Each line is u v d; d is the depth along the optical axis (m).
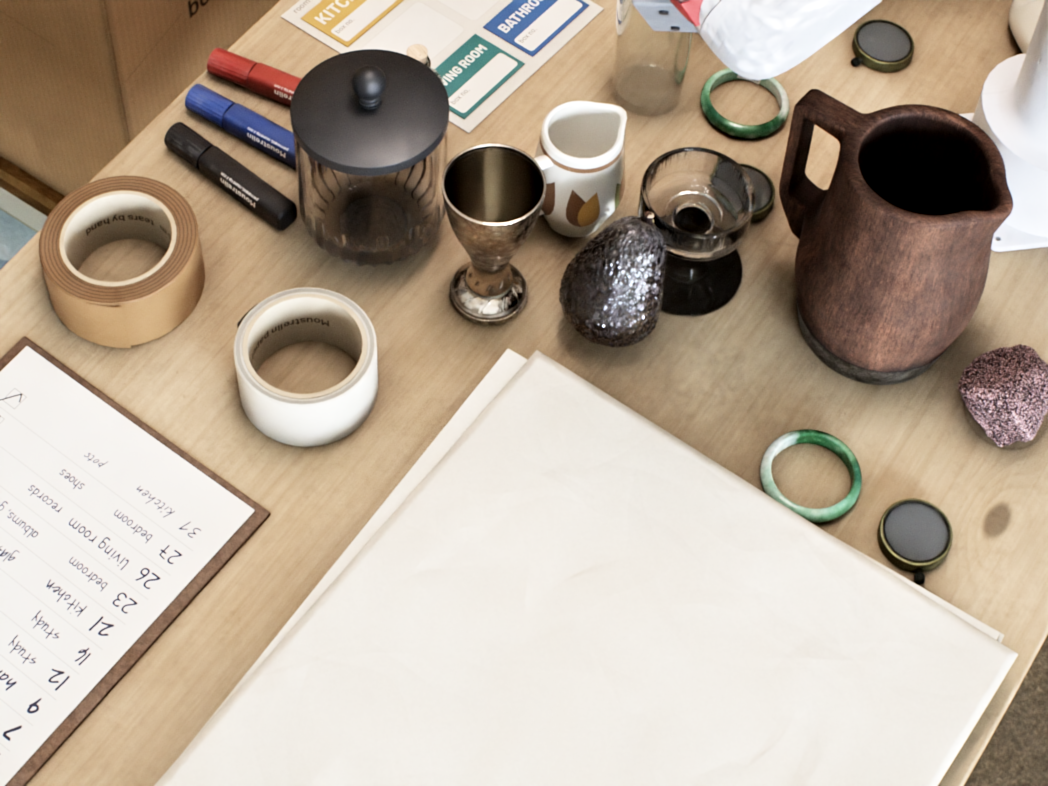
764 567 1.138
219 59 1.363
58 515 1.162
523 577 1.127
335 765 1.054
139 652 1.114
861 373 1.236
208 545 1.156
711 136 1.367
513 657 1.097
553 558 1.135
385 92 1.198
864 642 1.112
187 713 1.097
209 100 1.340
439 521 1.146
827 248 1.178
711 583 1.130
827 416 1.235
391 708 1.076
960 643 1.114
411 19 1.419
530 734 1.071
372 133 1.179
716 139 1.366
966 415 1.240
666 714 1.081
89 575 1.140
